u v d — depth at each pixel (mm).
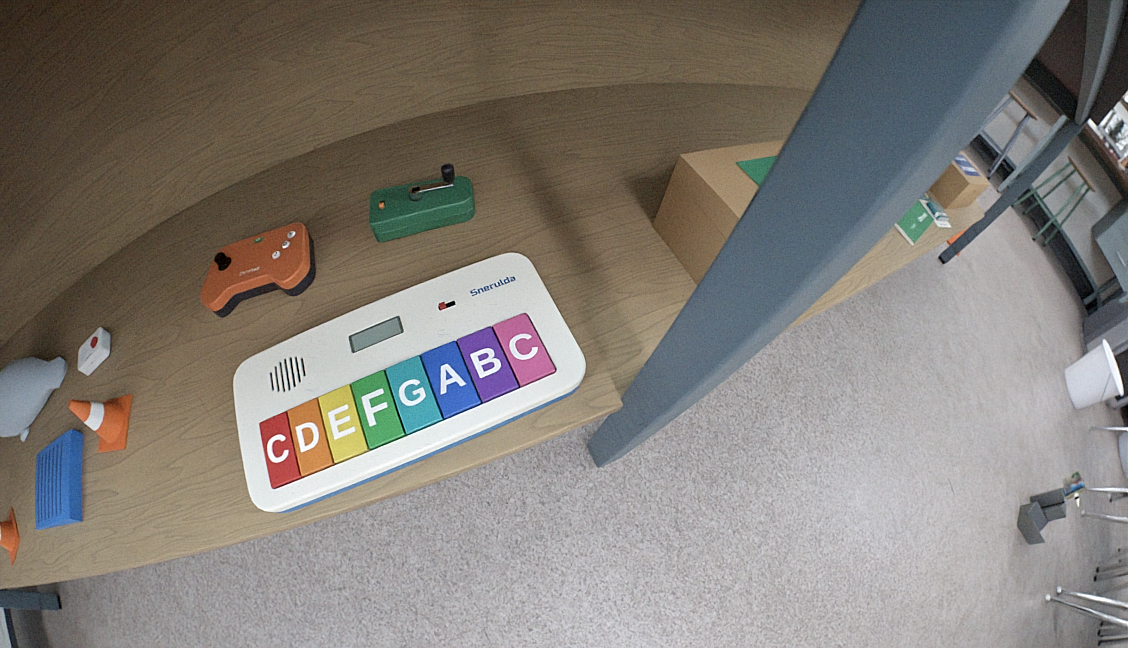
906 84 59
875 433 609
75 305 300
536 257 407
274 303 350
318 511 268
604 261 414
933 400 660
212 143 358
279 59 326
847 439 599
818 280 121
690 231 385
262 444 253
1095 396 619
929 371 696
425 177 452
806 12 539
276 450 253
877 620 439
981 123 60
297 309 350
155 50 201
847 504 542
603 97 584
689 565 489
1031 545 481
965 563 479
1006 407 680
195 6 197
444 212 392
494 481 522
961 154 637
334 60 372
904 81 59
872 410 632
